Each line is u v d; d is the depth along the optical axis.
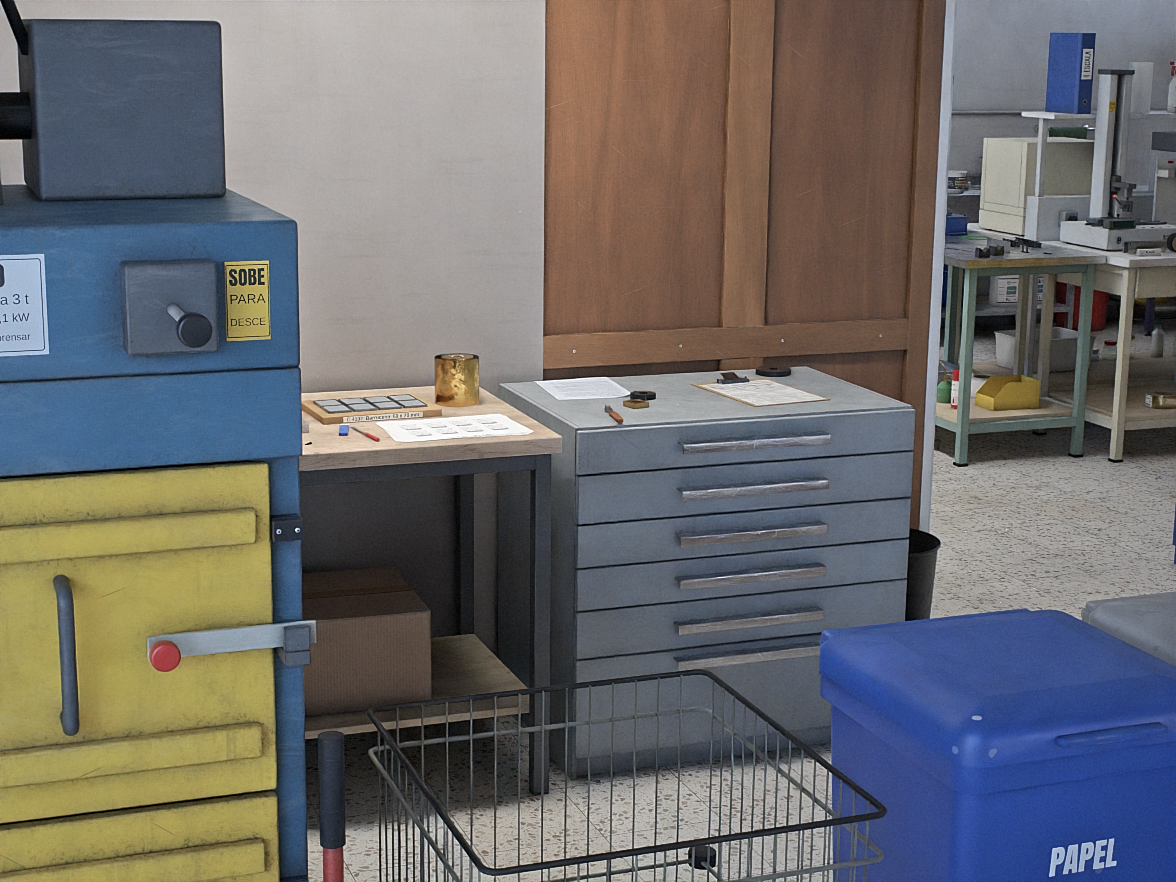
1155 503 7.533
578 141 5.048
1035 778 2.709
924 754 2.764
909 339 5.507
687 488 4.604
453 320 5.011
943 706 2.742
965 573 6.530
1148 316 11.676
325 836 2.279
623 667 4.656
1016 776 2.697
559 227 5.080
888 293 5.474
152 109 2.329
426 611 4.530
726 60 5.148
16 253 2.029
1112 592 6.327
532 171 5.002
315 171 4.800
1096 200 8.551
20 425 2.068
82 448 2.097
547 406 4.752
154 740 2.175
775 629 4.786
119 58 2.303
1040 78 11.803
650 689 4.695
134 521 2.115
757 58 5.161
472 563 5.087
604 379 5.121
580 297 5.143
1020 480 7.895
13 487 2.077
